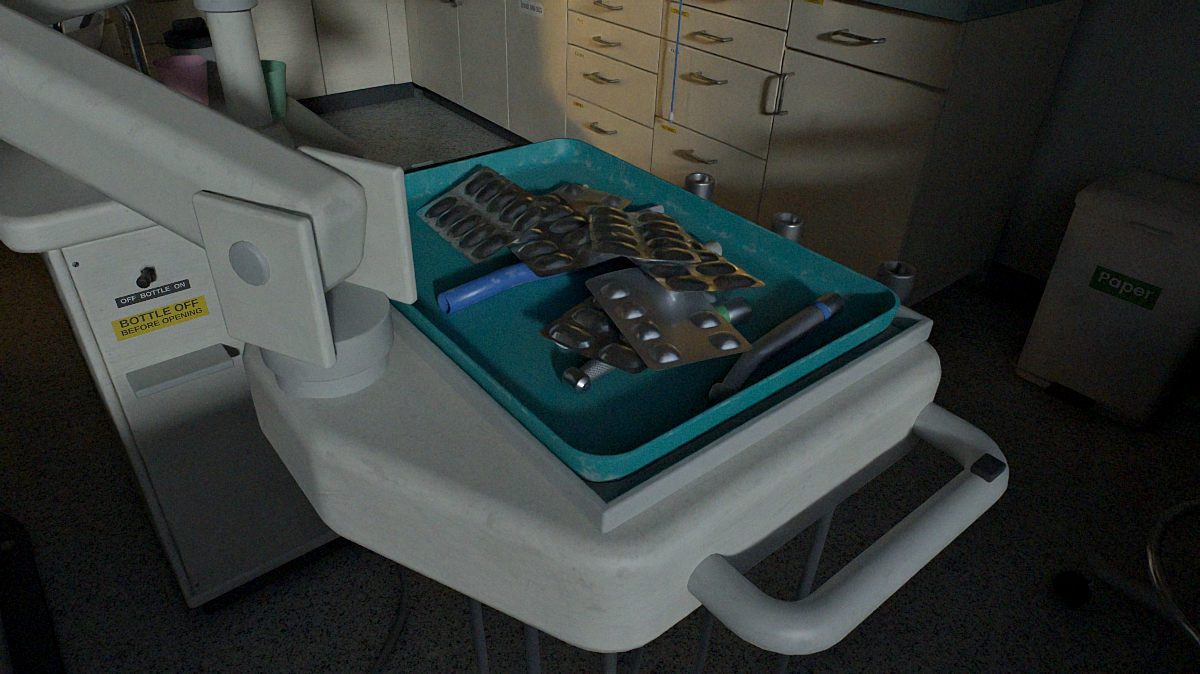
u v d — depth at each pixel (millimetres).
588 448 372
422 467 363
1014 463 1686
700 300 451
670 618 362
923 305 2229
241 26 955
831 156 1906
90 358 976
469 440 379
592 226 511
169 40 1218
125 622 1283
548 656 1260
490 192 560
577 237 516
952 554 1468
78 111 371
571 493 344
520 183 632
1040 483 1637
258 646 1256
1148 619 1363
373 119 3366
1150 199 1652
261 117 1018
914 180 1755
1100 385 1811
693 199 581
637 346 409
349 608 1321
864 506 1563
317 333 360
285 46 3099
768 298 495
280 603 1325
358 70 3330
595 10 2400
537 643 631
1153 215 1608
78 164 389
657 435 381
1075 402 1799
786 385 412
